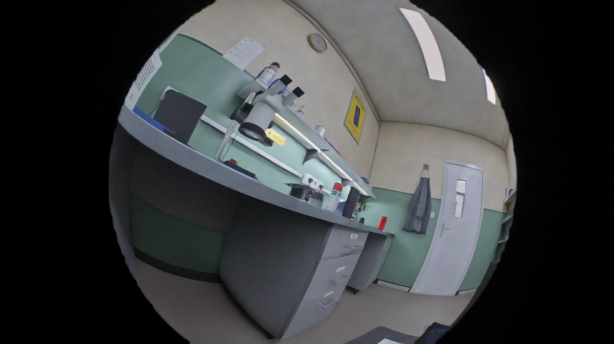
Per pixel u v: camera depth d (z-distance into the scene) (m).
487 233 0.821
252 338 0.380
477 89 0.567
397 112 2.285
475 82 0.497
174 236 0.574
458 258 1.141
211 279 0.759
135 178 0.323
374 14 0.660
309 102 1.265
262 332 0.476
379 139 2.637
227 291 0.762
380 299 1.267
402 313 0.852
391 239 1.888
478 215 1.116
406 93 1.766
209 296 0.581
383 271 1.839
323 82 1.356
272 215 0.692
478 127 1.153
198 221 0.693
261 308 0.533
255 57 0.775
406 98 1.864
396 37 0.895
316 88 1.298
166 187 0.521
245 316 0.576
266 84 0.700
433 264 1.410
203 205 0.717
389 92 1.937
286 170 1.205
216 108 0.706
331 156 1.329
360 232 0.745
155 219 0.468
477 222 1.094
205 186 0.719
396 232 1.970
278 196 0.299
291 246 0.578
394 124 2.541
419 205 1.815
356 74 1.855
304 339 0.507
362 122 2.093
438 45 0.553
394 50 1.130
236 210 0.884
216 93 0.674
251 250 0.696
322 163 1.528
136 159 0.318
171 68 0.333
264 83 0.679
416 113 2.044
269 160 1.073
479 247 0.876
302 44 1.040
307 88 1.215
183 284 0.501
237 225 0.831
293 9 0.763
